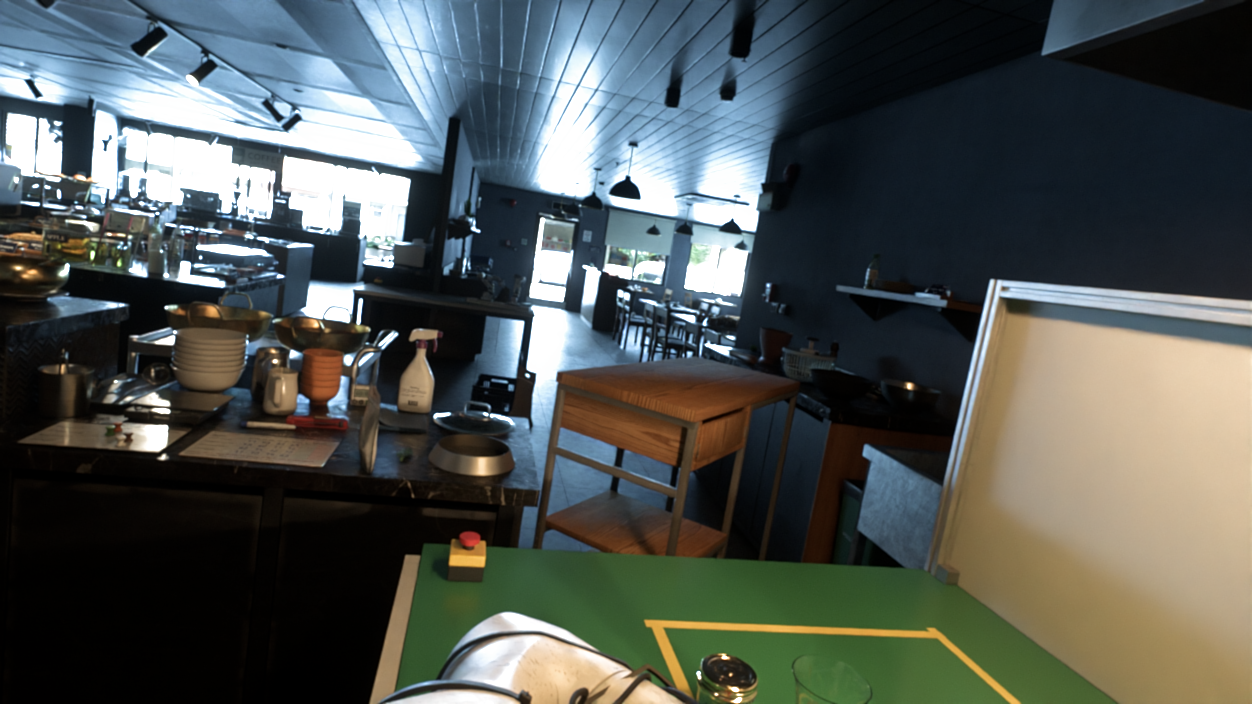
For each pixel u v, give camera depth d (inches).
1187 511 44.61
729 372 103.53
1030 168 103.83
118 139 490.20
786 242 187.38
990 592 59.55
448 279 270.07
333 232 513.21
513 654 15.78
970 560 62.28
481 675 14.44
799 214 181.67
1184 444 45.35
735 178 293.58
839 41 114.86
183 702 59.64
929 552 65.50
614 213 574.20
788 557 114.01
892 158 141.42
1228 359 43.41
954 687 45.98
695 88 159.44
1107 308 50.53
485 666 15.22
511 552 55.17
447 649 41.01
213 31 185.10
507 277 564.42
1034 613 54.92
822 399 112.58
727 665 39.48
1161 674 44.85
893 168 140.55
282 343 86.00
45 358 62.75
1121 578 48.32
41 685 56.99
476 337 275.91
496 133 277.47
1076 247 93.67
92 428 58.49
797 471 114.98
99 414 62.96
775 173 201.61
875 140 148.95
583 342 392.90
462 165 303.91
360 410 78.15
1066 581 52.51
